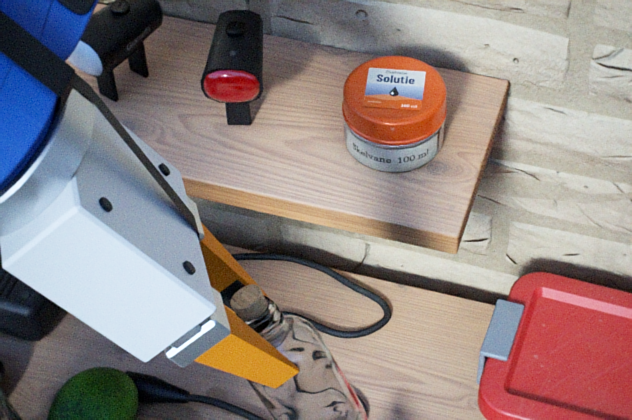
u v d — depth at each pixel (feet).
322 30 2.983
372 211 2.648
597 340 3.066
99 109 1.614
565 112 2.931
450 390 3.196
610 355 3.036
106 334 1.648
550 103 2.940
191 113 2.852
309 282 3.433
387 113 2.629
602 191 3.089
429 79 2.695
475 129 2.802
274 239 3.604
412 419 3.141
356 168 2.730
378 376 3.228
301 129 2.812
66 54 1.511
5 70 1.434
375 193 2.681
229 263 1.920
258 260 3.487
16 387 3.223
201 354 1.727
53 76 1.477
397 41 2.932
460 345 3.287
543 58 2.841
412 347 3.286
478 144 2.771
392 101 2.652
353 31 2.958
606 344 3.058
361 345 3.293
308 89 2.896
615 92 2.852
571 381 2.989
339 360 3.263
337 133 2.801
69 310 1.606
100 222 1.534
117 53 2.747
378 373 3.234
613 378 2.992
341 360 3.263
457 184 2.694
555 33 2.791
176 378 3.235
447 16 2.838
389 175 2.715
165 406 3.179
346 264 3.570
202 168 2.739
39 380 3.236
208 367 3.255
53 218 1.523
